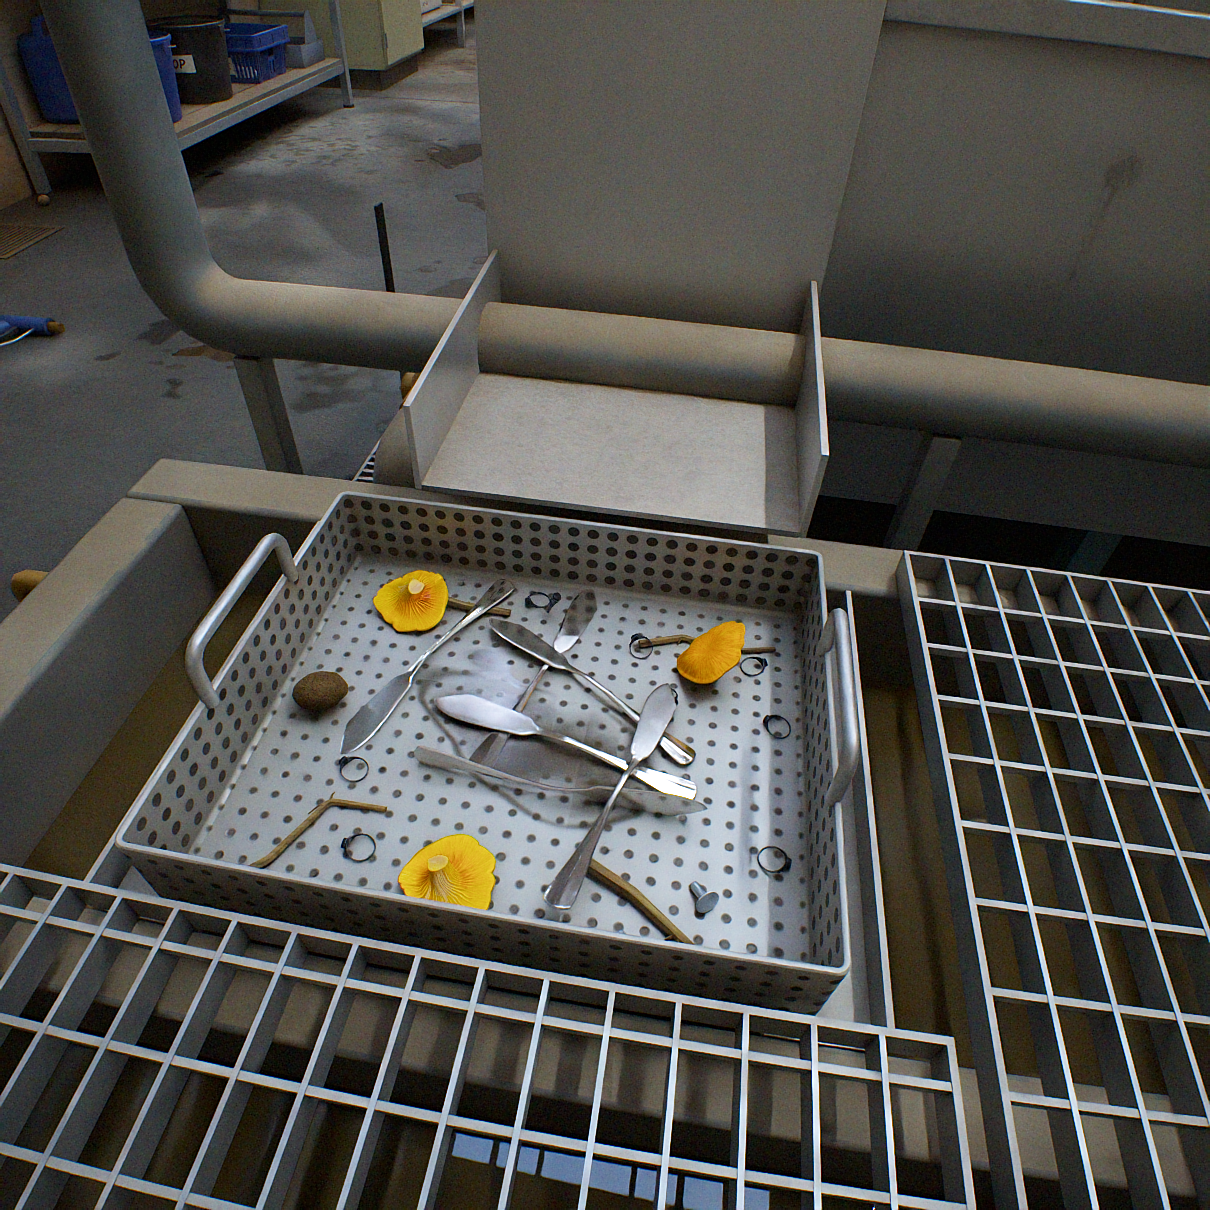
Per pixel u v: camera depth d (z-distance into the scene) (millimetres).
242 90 2862
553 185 707
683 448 675
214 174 2727
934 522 1403
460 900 458
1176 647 577
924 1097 403
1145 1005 409
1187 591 622
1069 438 703
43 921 396
